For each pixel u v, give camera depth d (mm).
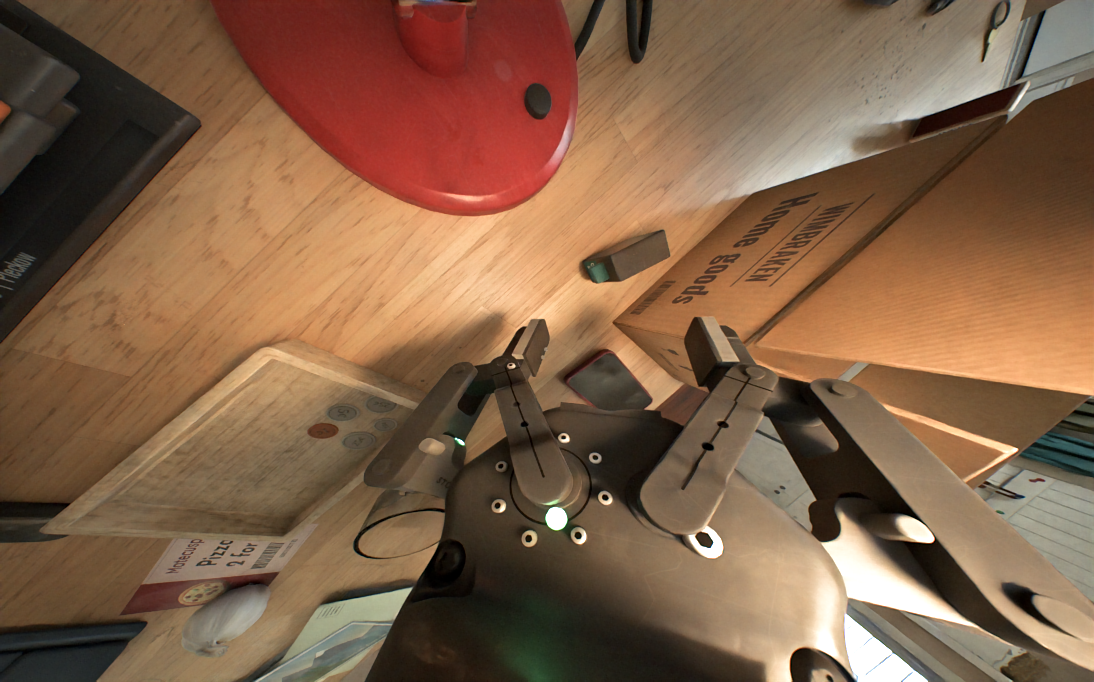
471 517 54
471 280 181
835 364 223
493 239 174
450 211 152
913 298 95
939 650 1255
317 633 279
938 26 230
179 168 113
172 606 211
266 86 104
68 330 123
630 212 202
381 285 162
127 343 132
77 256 111
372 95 112
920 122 274
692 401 1768
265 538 186
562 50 130
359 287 158
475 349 207
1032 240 83
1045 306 71
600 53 149
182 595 210
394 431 206
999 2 244
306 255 142
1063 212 83
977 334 76
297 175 127
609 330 252
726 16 165
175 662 241
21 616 173
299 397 168
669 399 1647
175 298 131
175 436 137
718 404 61
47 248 105
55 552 163
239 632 207
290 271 143
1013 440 150
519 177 149
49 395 130
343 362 168
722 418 58
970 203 106
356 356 176
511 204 158
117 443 150
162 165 109
